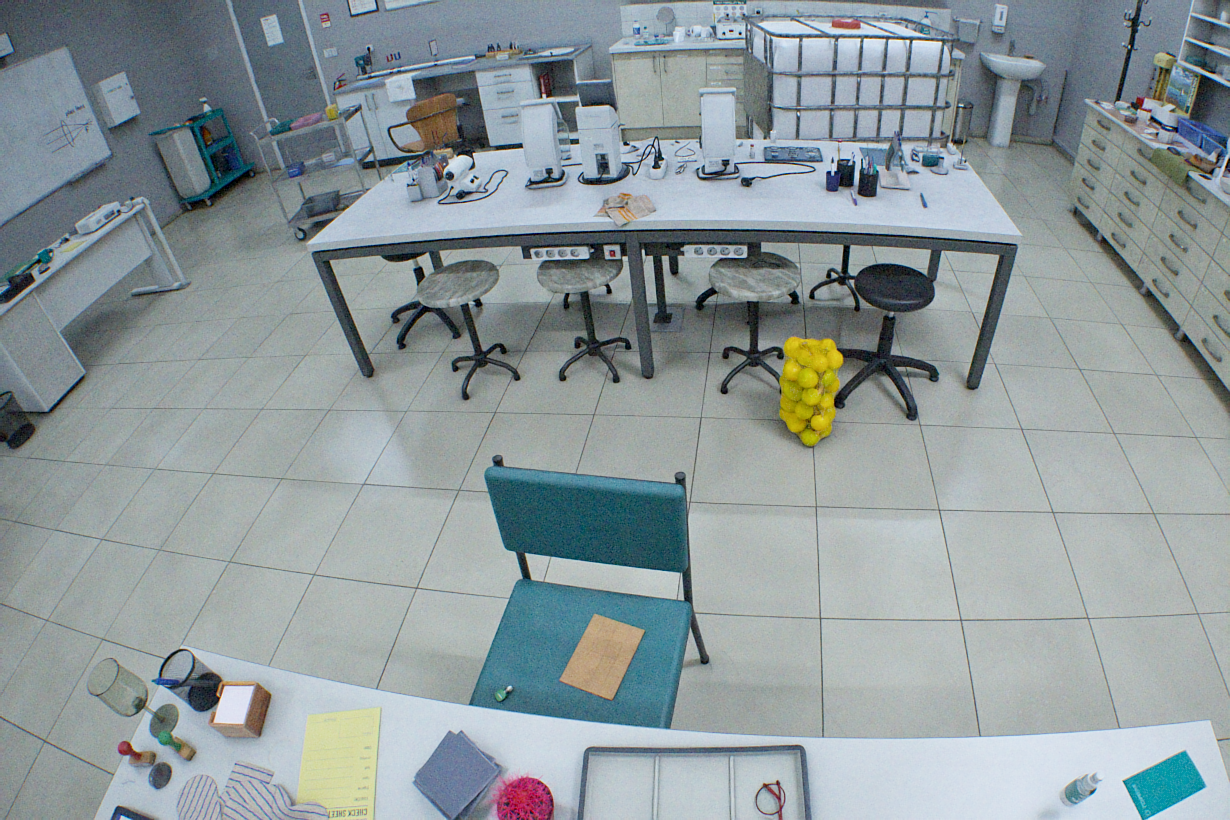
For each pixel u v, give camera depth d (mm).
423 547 2155
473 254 3845
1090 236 3837
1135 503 2146
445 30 5105
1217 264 2497
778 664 1798
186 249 4650
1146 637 1743
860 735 1623
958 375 2739
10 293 2576
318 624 1917
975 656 1767
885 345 2558
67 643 1800
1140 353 2843
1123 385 2659
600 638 1338
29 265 2902
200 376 3076
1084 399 2595
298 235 4335
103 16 3932
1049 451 2370
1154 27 3423
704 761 892
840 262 3526
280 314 3507
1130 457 2322
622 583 2028
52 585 2000
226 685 930
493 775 845
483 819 832
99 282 3330
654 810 835
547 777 882
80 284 3171
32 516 2303
